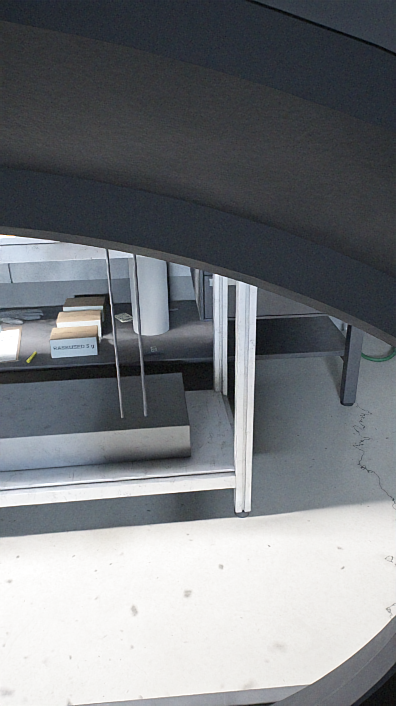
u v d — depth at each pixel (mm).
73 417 1437
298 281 106
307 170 75
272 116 65
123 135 75
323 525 1409
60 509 1481
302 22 56
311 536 1375
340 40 57
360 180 74
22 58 61
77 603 1204
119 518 1445
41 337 2052
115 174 88
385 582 1241
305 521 1423
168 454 1426
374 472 1603
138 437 1393
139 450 1410
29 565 1305
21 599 1216
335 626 1141
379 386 2073
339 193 79
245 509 1426
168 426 1390
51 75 64
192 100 65
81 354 1893
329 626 1141
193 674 1051
